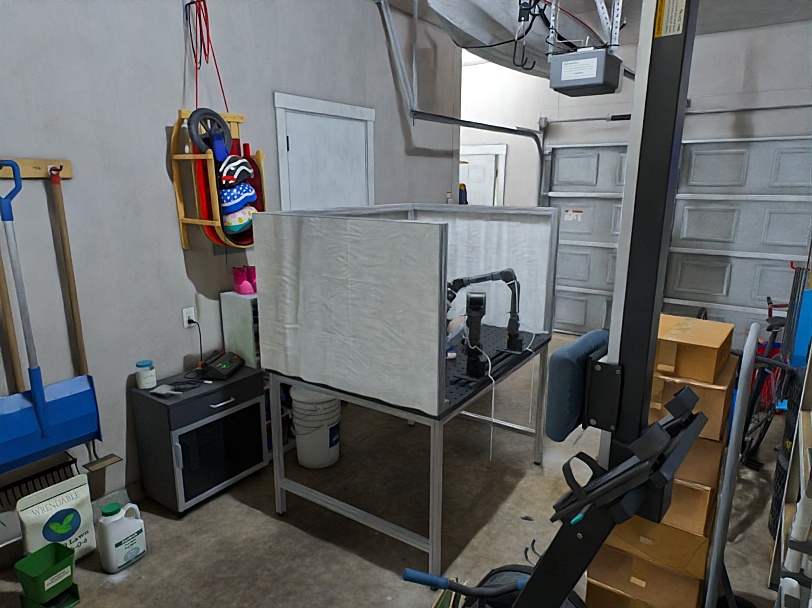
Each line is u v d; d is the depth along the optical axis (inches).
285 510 114.16
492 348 118.22
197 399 110.53
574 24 147.47
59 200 96.18
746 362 61.19
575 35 150.04
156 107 110.67
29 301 96.70
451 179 210.33
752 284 204.84
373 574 97.28
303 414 128.83
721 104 199.97
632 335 48.38
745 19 181.06
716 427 64.67
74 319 101.24
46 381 100.78
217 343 130.67
